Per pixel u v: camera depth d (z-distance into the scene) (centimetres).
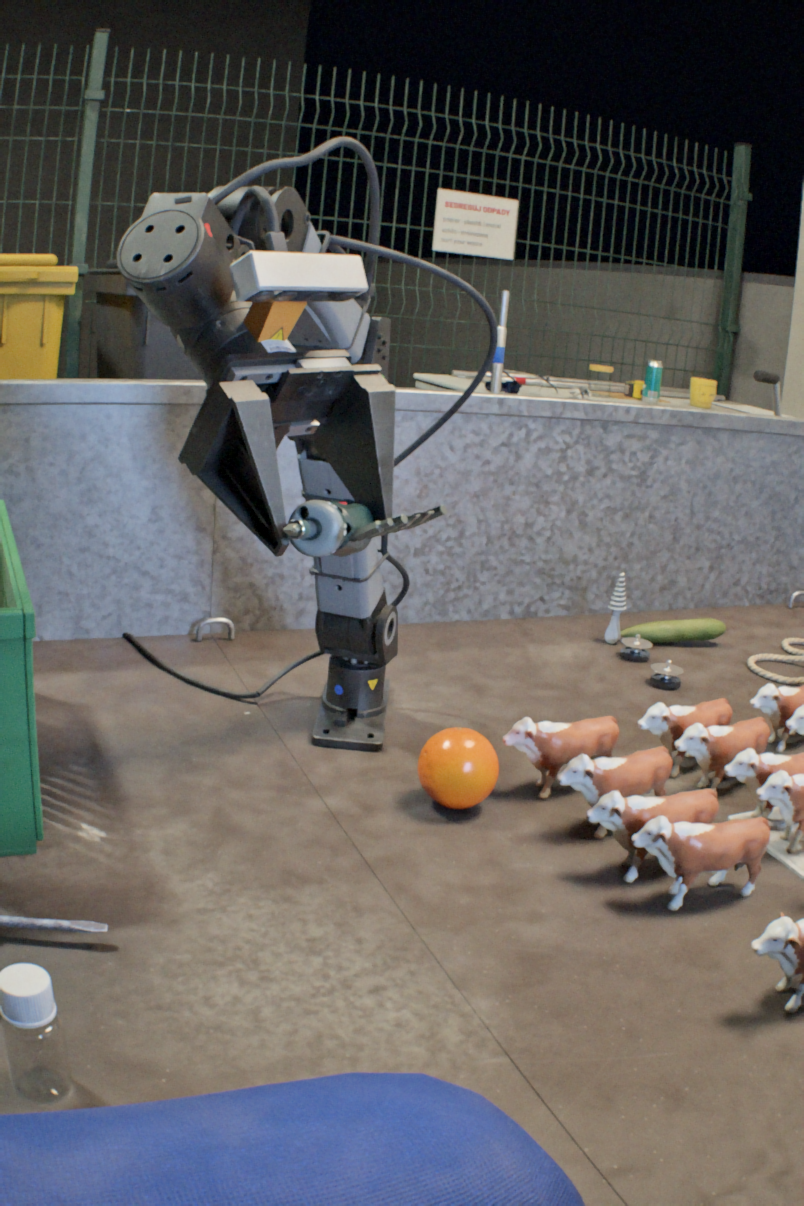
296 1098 36.0
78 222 279.5
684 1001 68.8
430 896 81.0
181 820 88.9
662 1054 62.9
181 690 117.2
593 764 90.5
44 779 92.9
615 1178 51.4
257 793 95.3
